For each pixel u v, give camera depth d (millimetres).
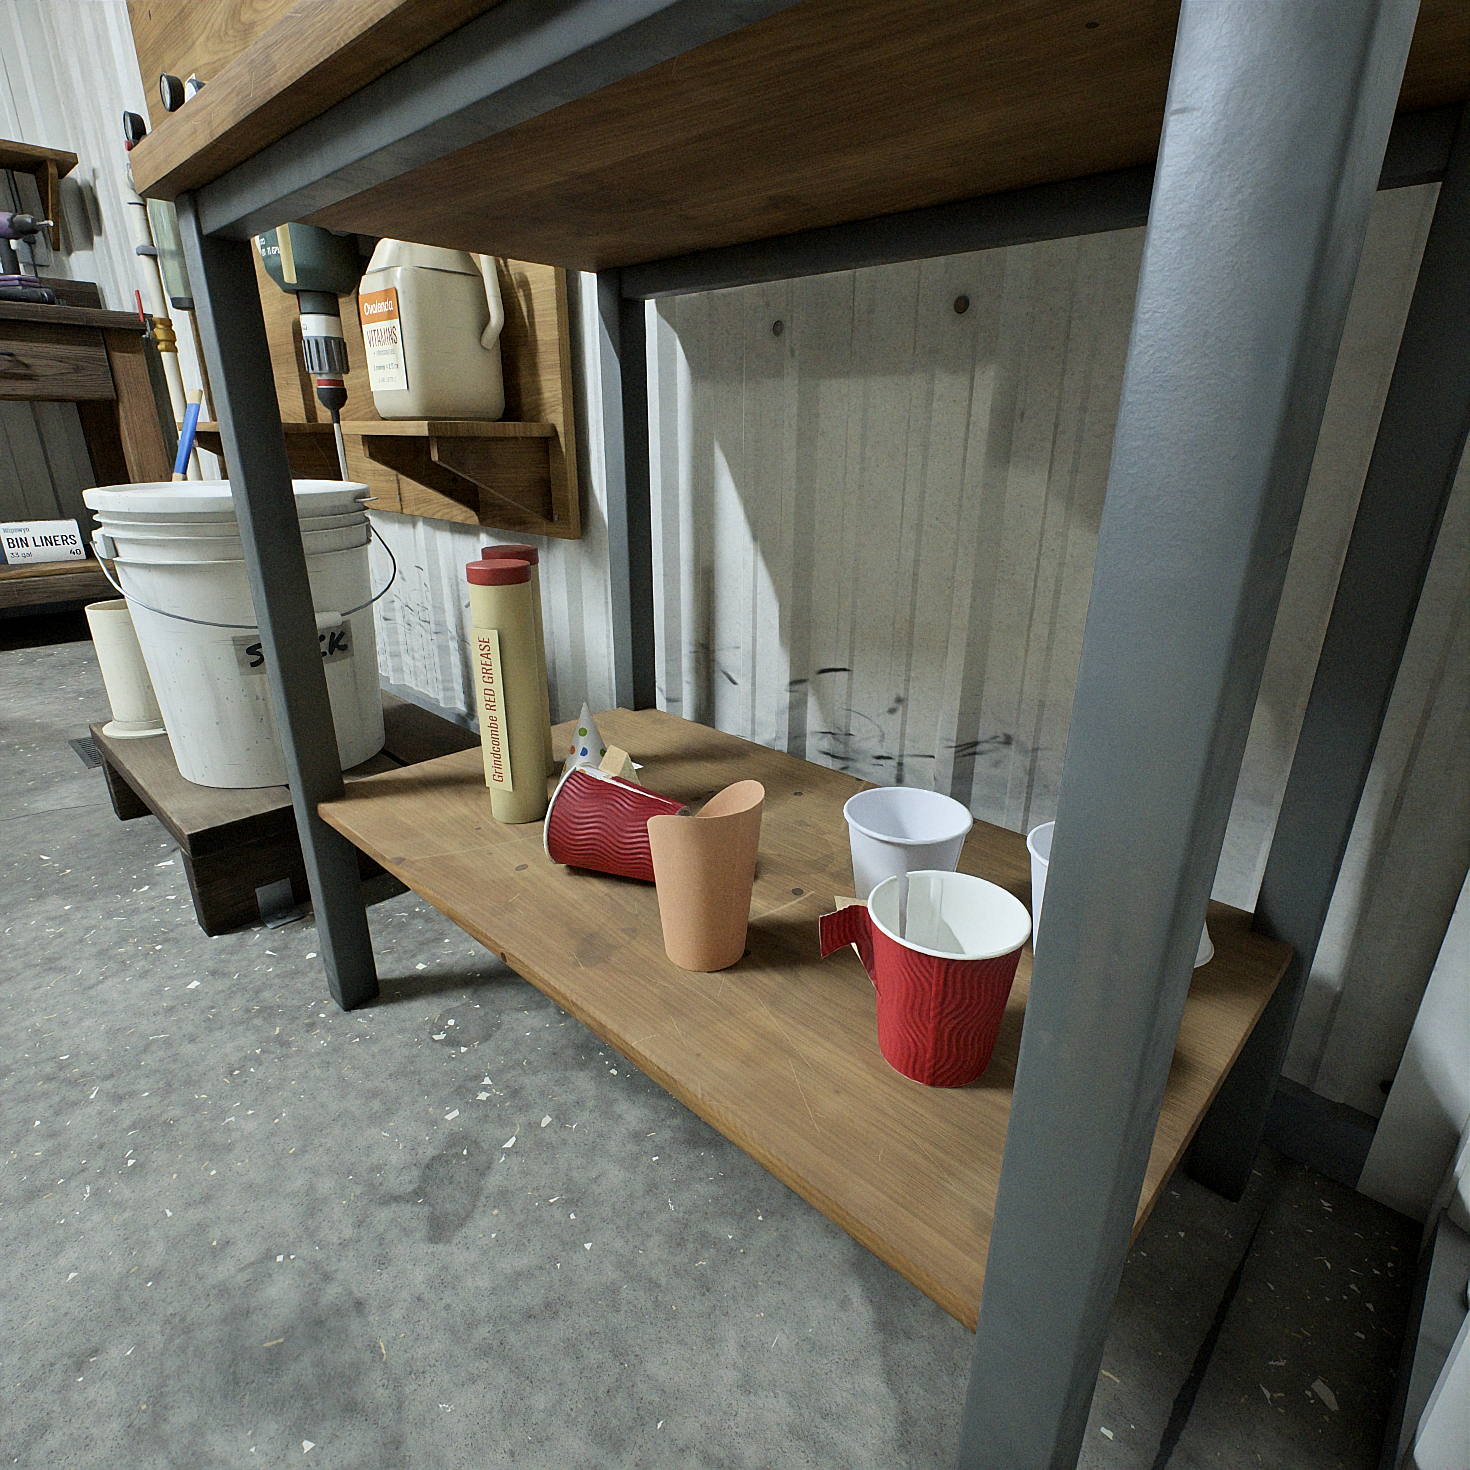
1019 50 388
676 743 973
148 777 1103
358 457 1625
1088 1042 267
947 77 418
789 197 635
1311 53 173
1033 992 277
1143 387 210
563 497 1191
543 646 838
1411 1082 642
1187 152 191
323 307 1358
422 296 1062
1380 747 622
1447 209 452
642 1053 488
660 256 853
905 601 876
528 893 655
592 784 661
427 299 1067
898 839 545
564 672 1372
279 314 1719
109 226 2483
